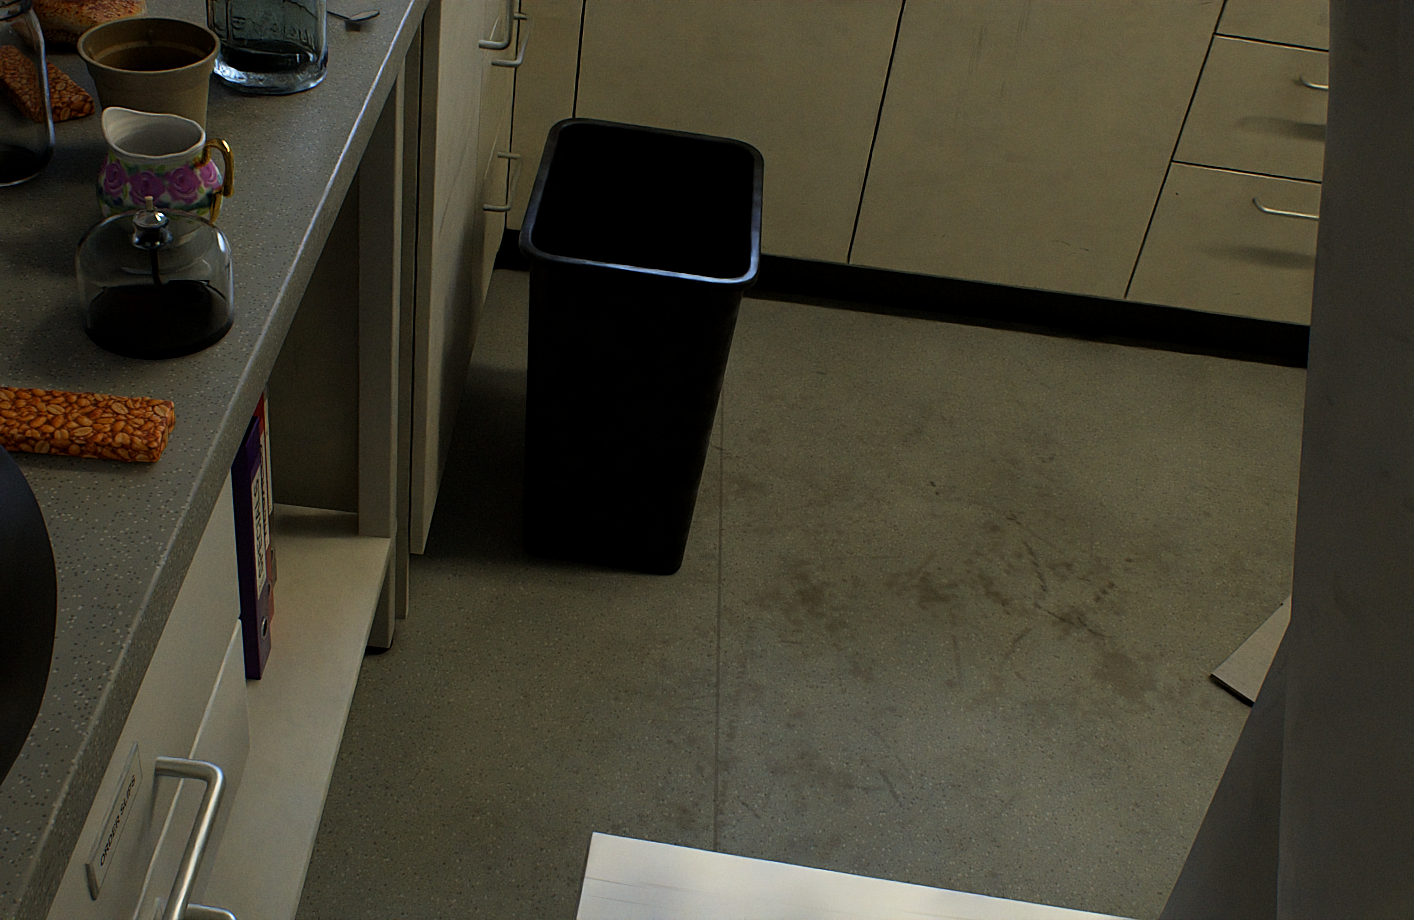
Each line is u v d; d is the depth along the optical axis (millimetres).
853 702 2054
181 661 843
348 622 1770
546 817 1841
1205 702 2137
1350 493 231
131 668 738
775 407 2560
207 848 956
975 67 2497
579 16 2465
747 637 2125
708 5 2448
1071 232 2673
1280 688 354
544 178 2023
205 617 887
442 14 1567
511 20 1919
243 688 1012
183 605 834
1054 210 2649
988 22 2450
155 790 817
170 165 959
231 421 883
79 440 820
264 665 1694
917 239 2692
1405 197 218
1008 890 1841
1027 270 2722
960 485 2457
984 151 2586
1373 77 222
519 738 1932
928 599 2234
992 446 2551
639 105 2555
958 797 1946
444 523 2230
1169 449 2610
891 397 2626
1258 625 2280
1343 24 230
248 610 1621
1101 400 2701
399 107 1556
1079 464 2543
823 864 1838
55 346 905
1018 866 1872
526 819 1835
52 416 832
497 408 2462
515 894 1750
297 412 1866
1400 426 221
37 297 942
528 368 2009
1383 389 224
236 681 988
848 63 2500
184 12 1292
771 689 2054
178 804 871
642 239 2268
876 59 2494
